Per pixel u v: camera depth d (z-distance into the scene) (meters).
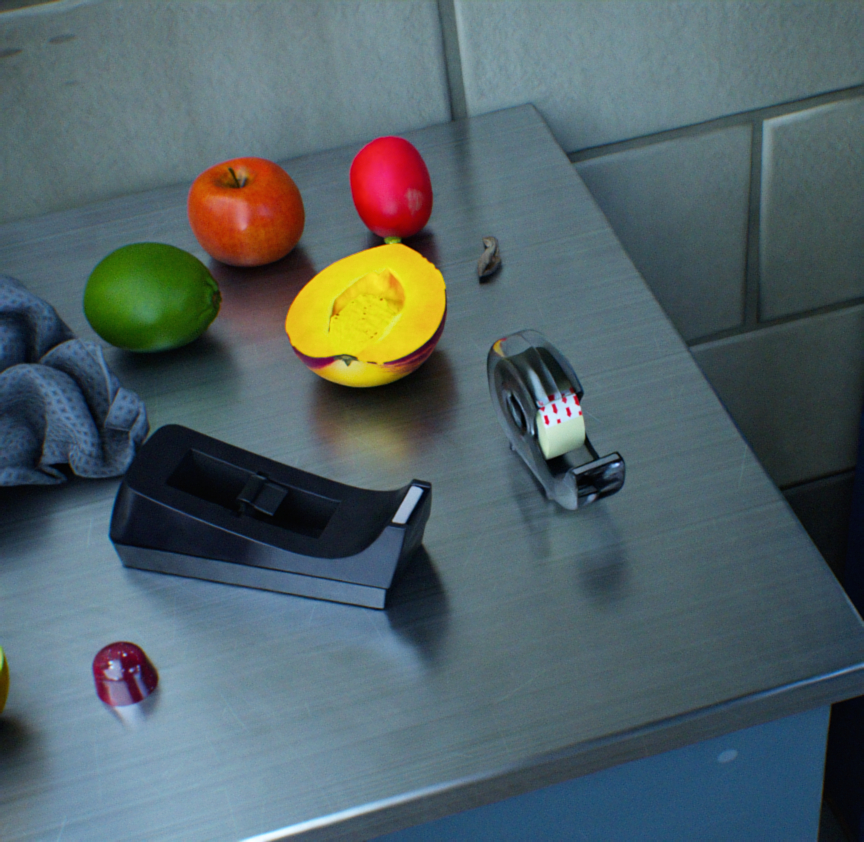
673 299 1.257
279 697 0.762
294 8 1.003
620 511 0.828
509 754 0.731
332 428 0.886
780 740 0.802
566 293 0.950
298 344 0.880
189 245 1.008
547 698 0.751
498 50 1.064
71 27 0.971
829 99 1.174
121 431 0.885
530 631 0.779
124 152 1.037
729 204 1.209
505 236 0.992
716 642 0.766
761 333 1.311
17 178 1.028
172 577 0.819
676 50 1.103
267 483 0.815
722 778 0.810
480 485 0.848
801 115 1.172
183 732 0.752
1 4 0.953
